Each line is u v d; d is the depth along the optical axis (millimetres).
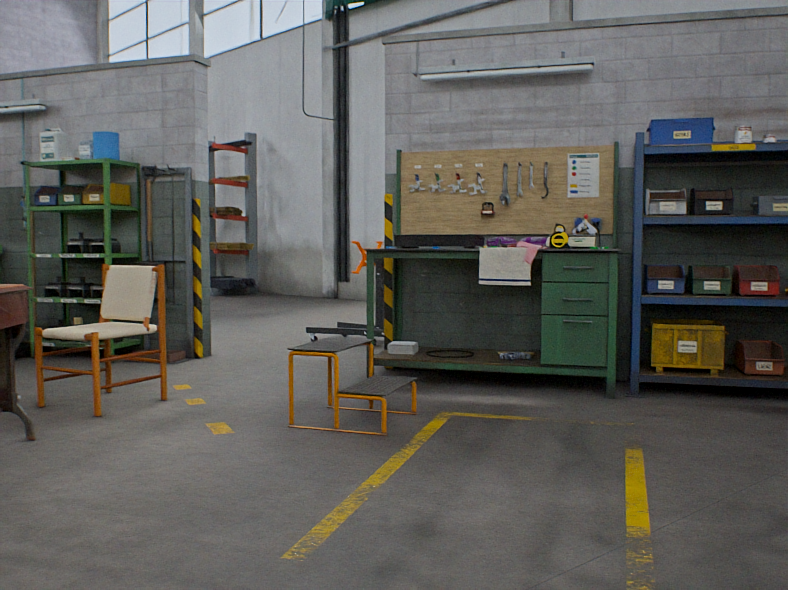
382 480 2889
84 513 2506
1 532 2324
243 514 2514
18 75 6371
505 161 5182
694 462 3113
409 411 4112
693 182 4854
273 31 14298
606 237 5041
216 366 5650
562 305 4508
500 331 5299
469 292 5346
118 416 3964
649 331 4663
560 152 5068
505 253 4541
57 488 2764
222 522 2439
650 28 4866
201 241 6048
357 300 12665
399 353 5058
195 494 2716
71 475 2926
